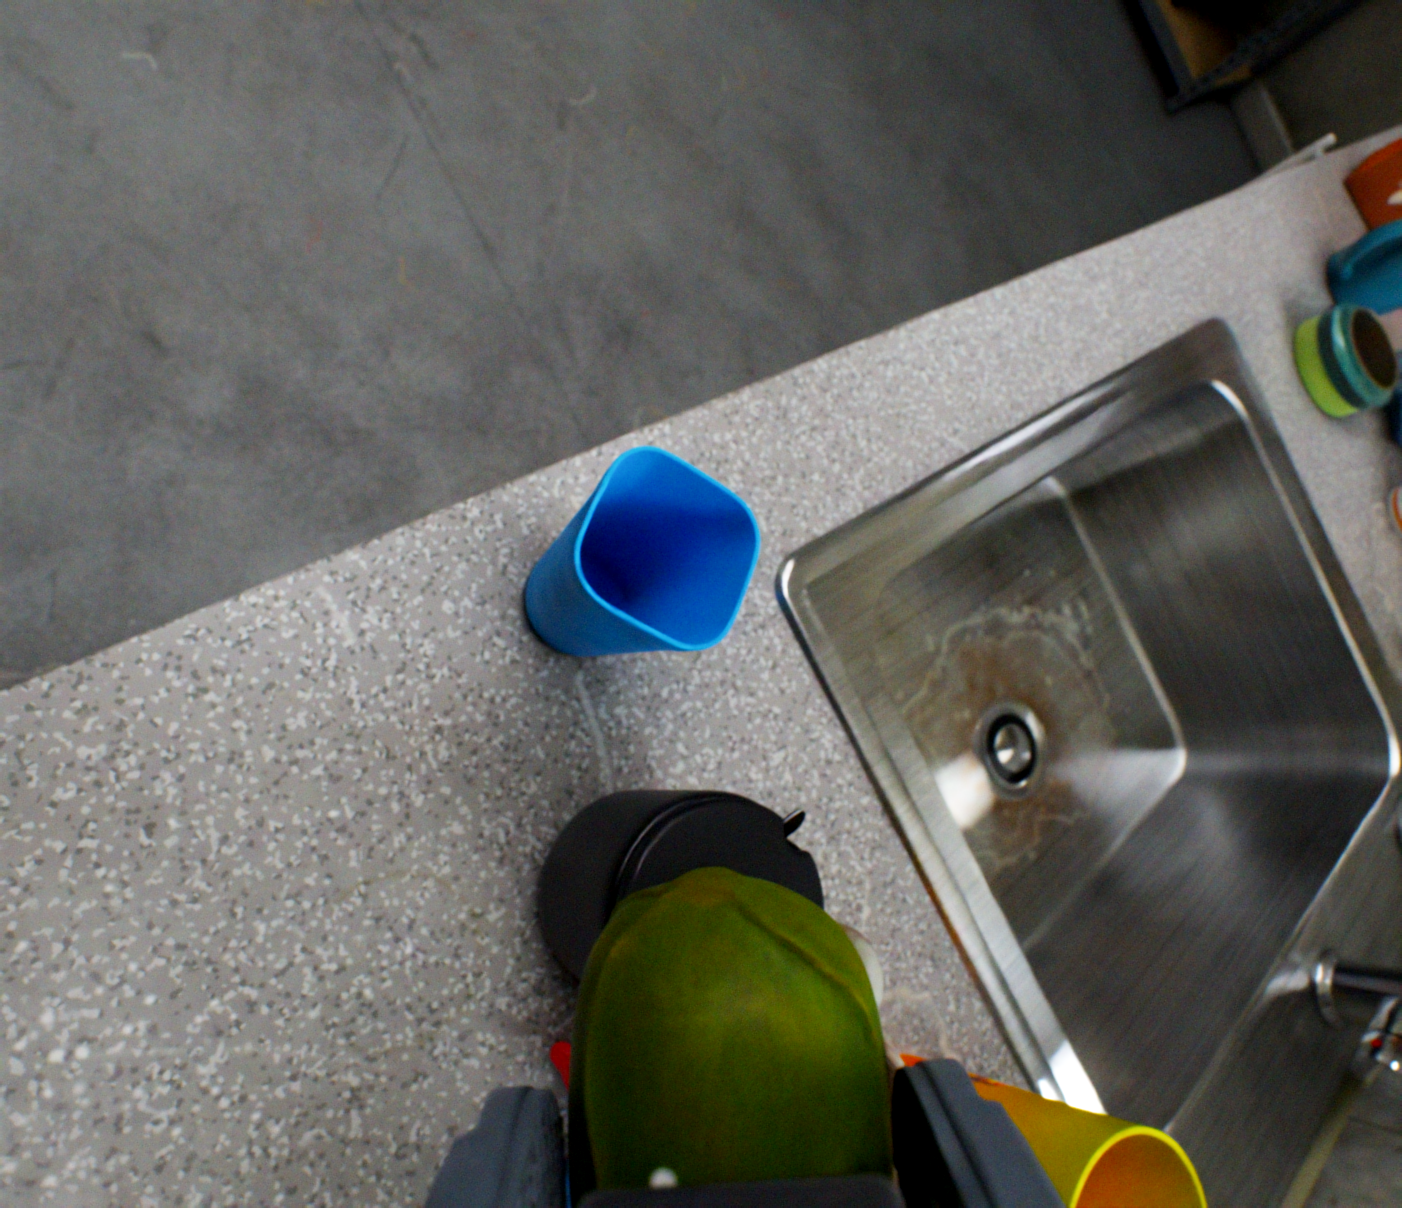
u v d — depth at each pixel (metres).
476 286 1.371
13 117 1.100
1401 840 0.651
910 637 0.686
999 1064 0.434
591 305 1.468
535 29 1.521
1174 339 0.642
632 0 1.642
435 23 1.426
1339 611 0.681
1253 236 0.737
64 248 1.101
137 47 1.191
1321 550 0.685
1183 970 0.588
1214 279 0.690
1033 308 0.568
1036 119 2.223
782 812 0.401
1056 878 0.713
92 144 1.140
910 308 1.851
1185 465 0.719
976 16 2.183
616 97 1.579
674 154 1.619
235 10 1.268
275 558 1.153
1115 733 0.784
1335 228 0.821
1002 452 0.519
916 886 0.431
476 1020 0.320
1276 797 0.720
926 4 2.091
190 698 0.296
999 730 0.712
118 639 1.049
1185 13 2.528
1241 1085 0.516
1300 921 0.582
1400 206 0.829
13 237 1.076
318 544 1.183
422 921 0.318
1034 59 2.273
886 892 0.421
